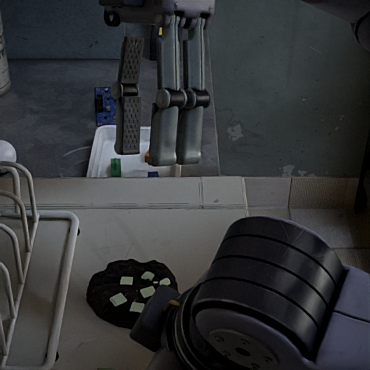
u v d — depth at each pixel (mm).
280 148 2222
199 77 656
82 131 1186
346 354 429
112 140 1165
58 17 1273
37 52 1311
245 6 1949
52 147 1158
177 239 873
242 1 1940
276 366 438
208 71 1305
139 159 1138
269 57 2040
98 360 757
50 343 758
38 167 1126
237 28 1985
